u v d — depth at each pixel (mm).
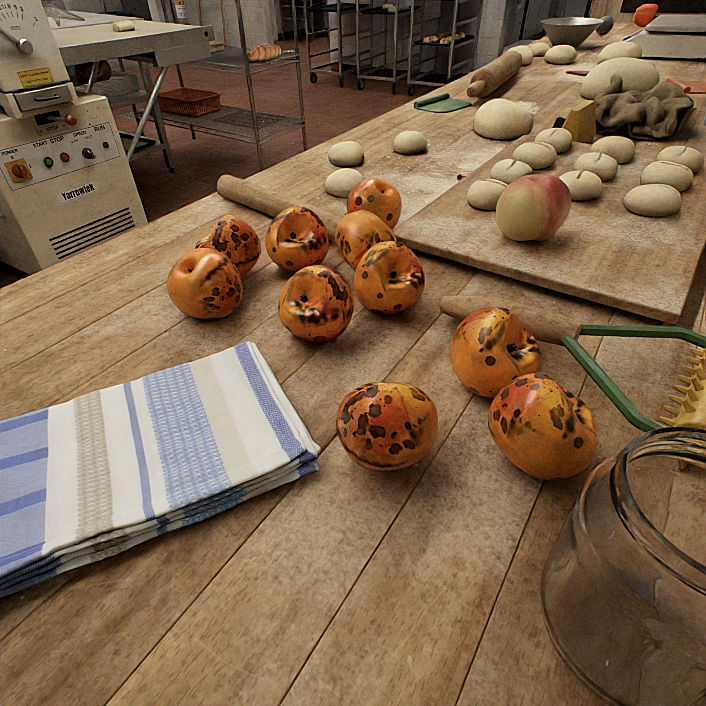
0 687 272
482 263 574
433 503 352
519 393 339
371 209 632
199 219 731
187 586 310
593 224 636
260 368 431
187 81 5758
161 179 3350
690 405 363
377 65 5735
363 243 540
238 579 312
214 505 340
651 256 569
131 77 3086
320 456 386
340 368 466
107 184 2233
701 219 639
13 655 283
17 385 456
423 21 4792
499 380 393
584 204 685
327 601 301
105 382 457
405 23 5322
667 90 1024
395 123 1108
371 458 334
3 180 1892
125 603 303
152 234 694
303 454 360
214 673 273
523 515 343
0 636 291
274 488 364
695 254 570
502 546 326
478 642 283
